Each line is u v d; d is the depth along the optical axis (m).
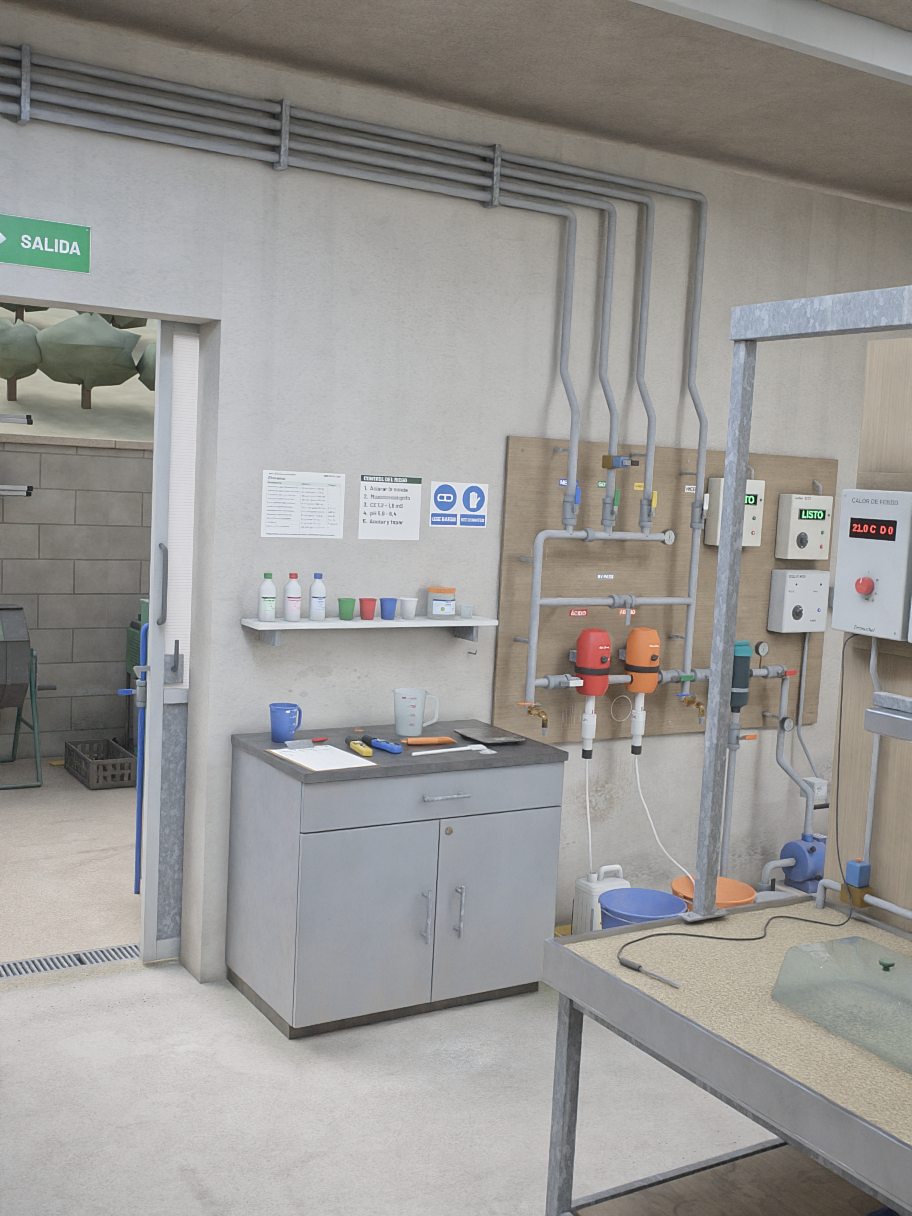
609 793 5.190
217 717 4.281
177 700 4.435
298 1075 3.739
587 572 4.980
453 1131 3.466
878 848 2.956
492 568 4.776
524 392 4.759
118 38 3.867
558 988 2.641
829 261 5.479
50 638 7.434
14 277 3.793
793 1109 2.088
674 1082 3.819
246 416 4.213
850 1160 1.988
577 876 5.154
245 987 4.264
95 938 4.721
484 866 4.201
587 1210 2.729
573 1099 2.696
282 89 4.149
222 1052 3.860
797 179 5.544
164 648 4.391
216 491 4.189
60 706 7.509
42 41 3.758
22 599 7.328
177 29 4.035
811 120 4.658
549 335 4.788
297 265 4.244
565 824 5.092
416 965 4.108
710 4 3.338
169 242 4.017
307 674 4.434
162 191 3.988
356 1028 4.075
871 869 2.974
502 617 4.800
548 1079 3.796
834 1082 2.124
